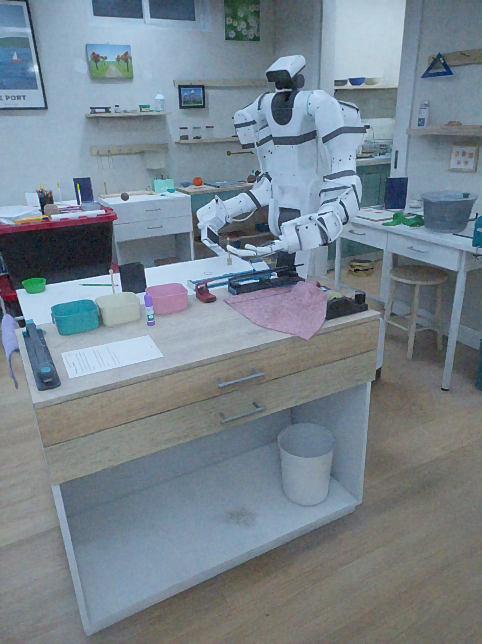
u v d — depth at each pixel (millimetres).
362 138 1772
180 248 4034
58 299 1634
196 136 3888
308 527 1632
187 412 1188
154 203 3543
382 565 1517
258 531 1555
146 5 3555
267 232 4192
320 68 3538
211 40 3729
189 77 3744
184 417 1189
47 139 3445
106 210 3008
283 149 1945
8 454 2080
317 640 1312
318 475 1593
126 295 1452
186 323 1359
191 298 1544
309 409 1824
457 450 2008
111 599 1357
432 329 3091
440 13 2612
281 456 1631
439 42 2651
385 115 4681
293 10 3674
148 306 1328
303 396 1352
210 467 1842
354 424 1587
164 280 1787
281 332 1283
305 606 1401
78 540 1548
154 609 1408
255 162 4229
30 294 1690
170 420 1173
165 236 4053
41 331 1318
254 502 1670
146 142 3757
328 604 1404
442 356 2762
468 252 2142
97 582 1407
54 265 2877
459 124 2603
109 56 3431
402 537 1612
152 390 1122
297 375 1315
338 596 1426
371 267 4108
